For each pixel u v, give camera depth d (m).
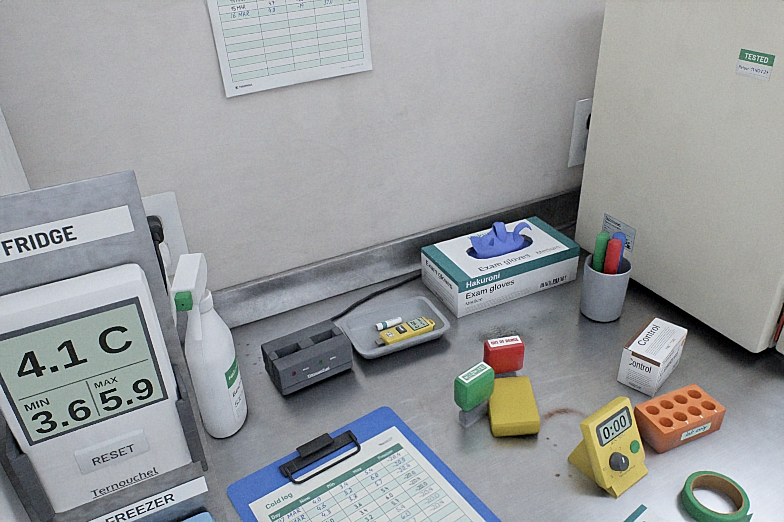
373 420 0.807
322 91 0.899
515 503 0.695
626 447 0.708
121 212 0.258
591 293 0.951
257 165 0.904
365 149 0.975
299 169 0.938
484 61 1.003
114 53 0.754
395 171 1.019
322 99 0.905
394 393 0.852
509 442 0.771
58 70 0.735
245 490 0.721
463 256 1.022
